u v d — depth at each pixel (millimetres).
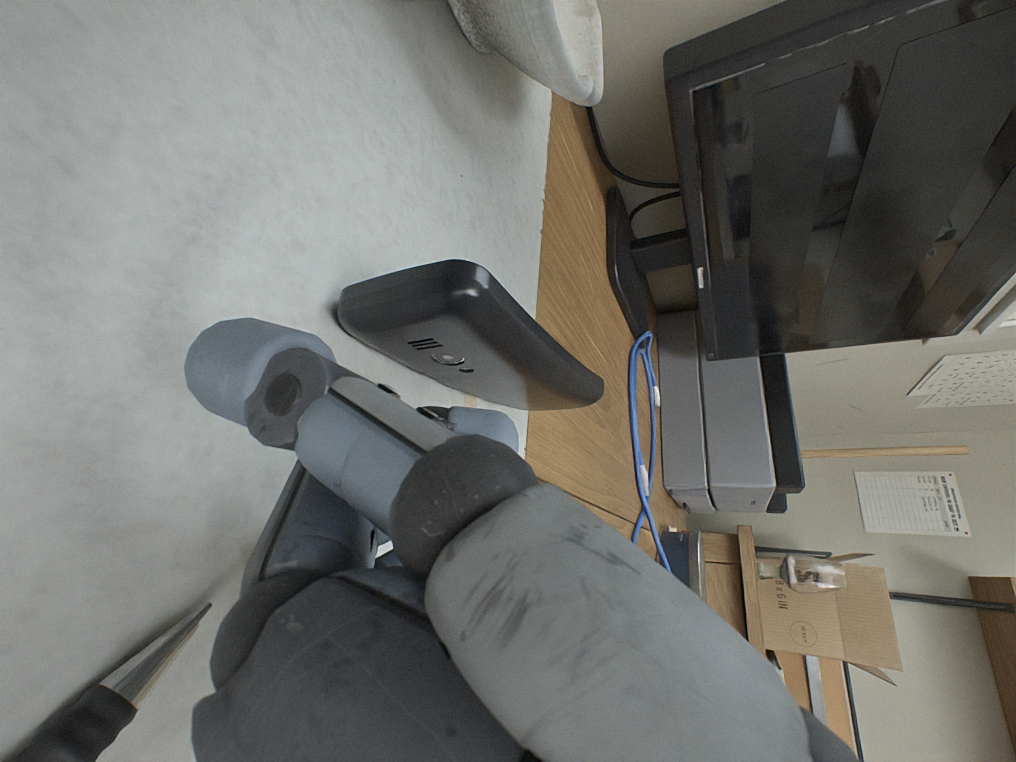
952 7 282
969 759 1253
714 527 1744
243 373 60
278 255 112
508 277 239
